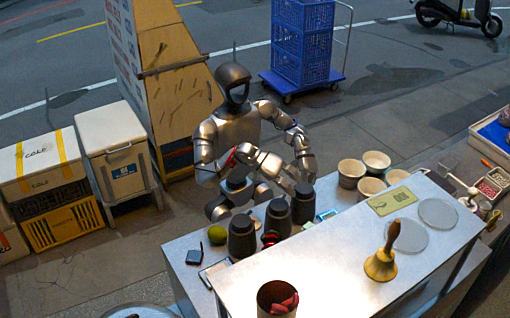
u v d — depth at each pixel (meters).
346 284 0.829
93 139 2.226
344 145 3.242
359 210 1.011
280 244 0.926
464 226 0.948
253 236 1.253
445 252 0.884
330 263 0.877
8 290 2.041
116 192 2.384
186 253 1.304
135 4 1.965
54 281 2.142
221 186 1.708
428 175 1.832
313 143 3.267
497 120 2.189
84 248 2.367
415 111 3.693
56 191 2.177
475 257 1.243
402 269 0.853
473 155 2.052
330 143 3.266
